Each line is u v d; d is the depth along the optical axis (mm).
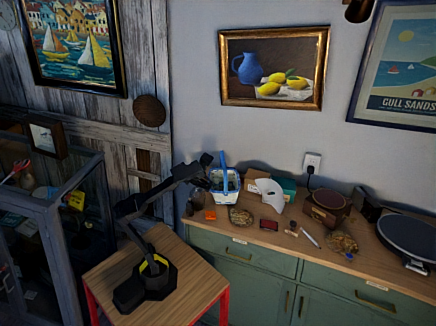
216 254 1686
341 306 1517
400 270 1390
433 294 1322
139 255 1614
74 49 1936
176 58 1780
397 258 1434
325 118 1622
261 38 1545
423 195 1620
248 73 1648
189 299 1418
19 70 2216
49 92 2201
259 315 1770
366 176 1677
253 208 1683
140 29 1736
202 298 1420
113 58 1843
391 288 1353
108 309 1397
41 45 2018
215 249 1673
